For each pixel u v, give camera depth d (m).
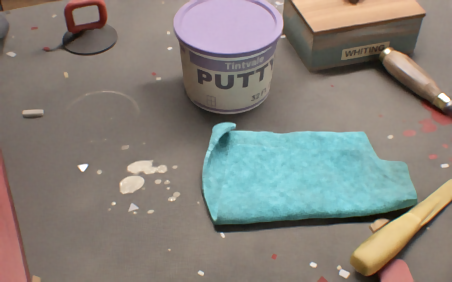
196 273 0.595
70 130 0.745
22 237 0.627
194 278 0.591
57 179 0.686
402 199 0.637
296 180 0.670
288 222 0.641
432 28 0.905
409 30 0.829
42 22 0.919
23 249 0.610
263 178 0.674
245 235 0.629
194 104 0.780
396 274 0.589
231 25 0.736
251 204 0.637
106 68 0.835
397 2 0.831
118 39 0.886
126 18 0.926
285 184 0.666
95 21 0.872
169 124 0.752
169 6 0.951
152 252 0.613
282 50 0.865
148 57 0.854
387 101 0.784
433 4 0.954
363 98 0.788
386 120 0.757
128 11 0.941
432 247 0.617
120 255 0.611
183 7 0.758
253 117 0.762
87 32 0.862
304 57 0.836
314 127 0.748
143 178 0.687
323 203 0.637
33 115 0.759
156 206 0.657
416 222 0.618
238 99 0.748
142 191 0.673
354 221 0.642
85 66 0.839
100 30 0.876
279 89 0.802
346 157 0.682
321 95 0.793
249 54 0.693
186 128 0.747
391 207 0.638
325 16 0.806
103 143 0.728
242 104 0.756
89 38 0.864
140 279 0.590
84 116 0.763
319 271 0.597
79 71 0.831
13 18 0.927
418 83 0.773
